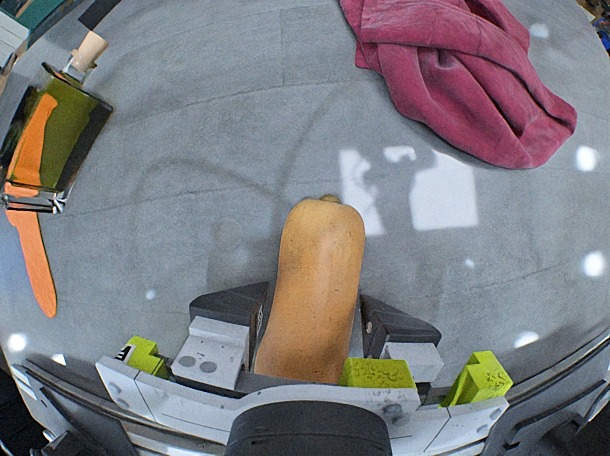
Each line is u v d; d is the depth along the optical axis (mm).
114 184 194
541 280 177
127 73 195
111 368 67
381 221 184
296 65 188
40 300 196
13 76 214
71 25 205
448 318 181
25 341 202
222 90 190
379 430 61
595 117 173
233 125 189
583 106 174
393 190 184
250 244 188
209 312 99
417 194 183
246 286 141
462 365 180
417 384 93
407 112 174
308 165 187
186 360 80
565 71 175
